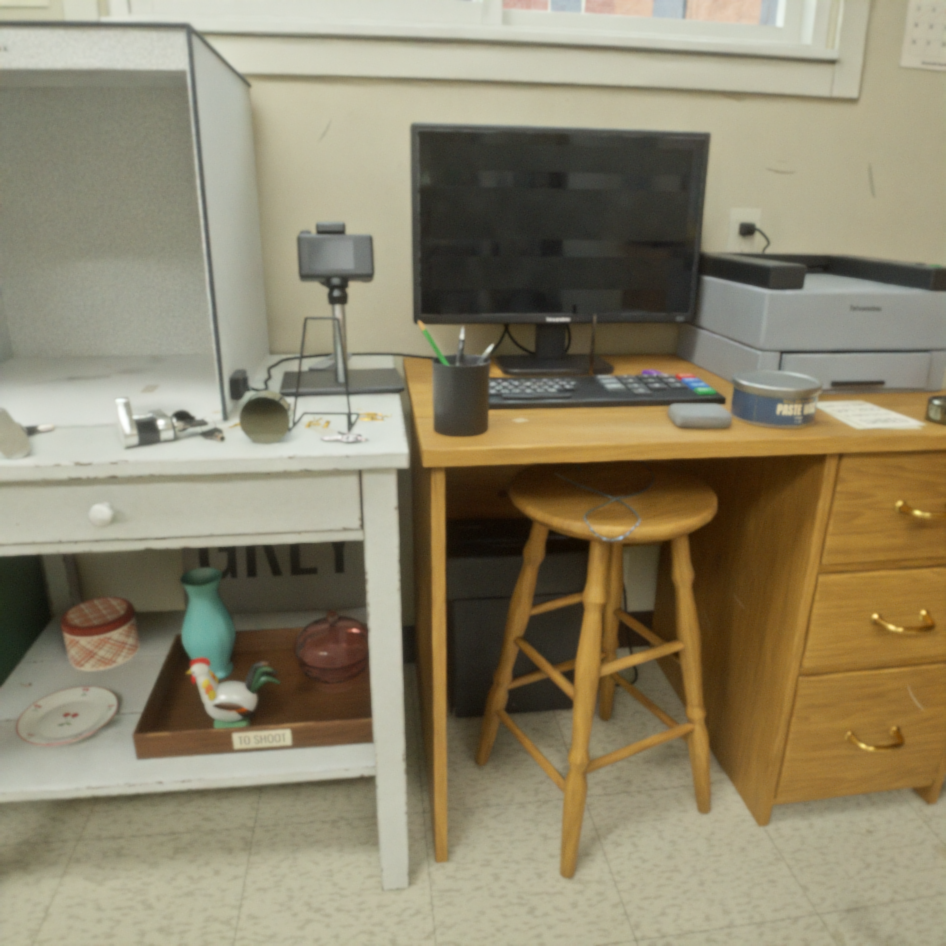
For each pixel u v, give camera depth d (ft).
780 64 4.839
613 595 4.720
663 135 4.404
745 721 4.541
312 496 3.171
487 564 4.881
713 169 5.054
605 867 4.128
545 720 5.332
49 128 4.332
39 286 4.614
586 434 3.468
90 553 5.344
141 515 3.093
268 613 5.291
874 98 5.040
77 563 5.356
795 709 4.119
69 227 4.527
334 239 3.860
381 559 3.306
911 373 4.302
